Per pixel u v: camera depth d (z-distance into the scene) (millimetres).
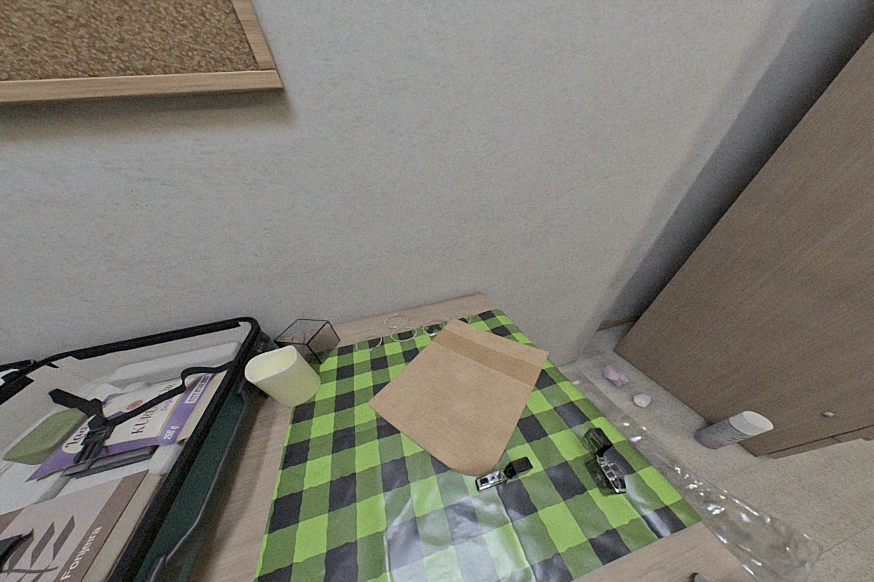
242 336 484
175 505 230
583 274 718
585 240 621
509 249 571
